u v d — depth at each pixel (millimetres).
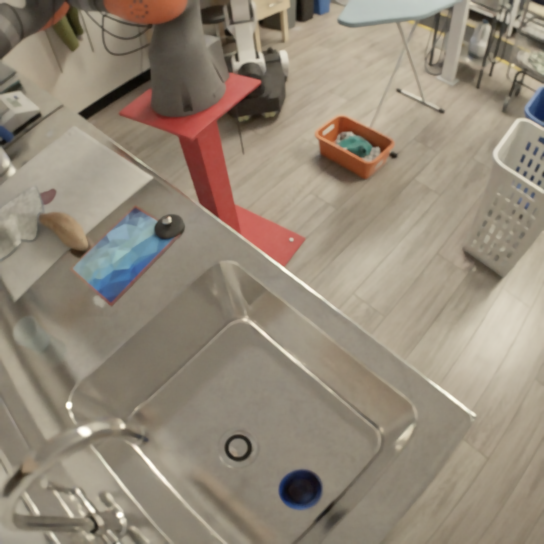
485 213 1537
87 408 719
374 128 2328
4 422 599
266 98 2294
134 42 2568
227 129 2425
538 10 2687
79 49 2277
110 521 502
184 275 787
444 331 1611
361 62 2779
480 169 2094
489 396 1438
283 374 902
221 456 812
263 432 835
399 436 675
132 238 846
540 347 1513
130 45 2561
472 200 1975
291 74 2730
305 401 864
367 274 1791
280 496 686
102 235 864
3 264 849
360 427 822
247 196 2101
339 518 546
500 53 2875
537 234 1389
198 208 875
